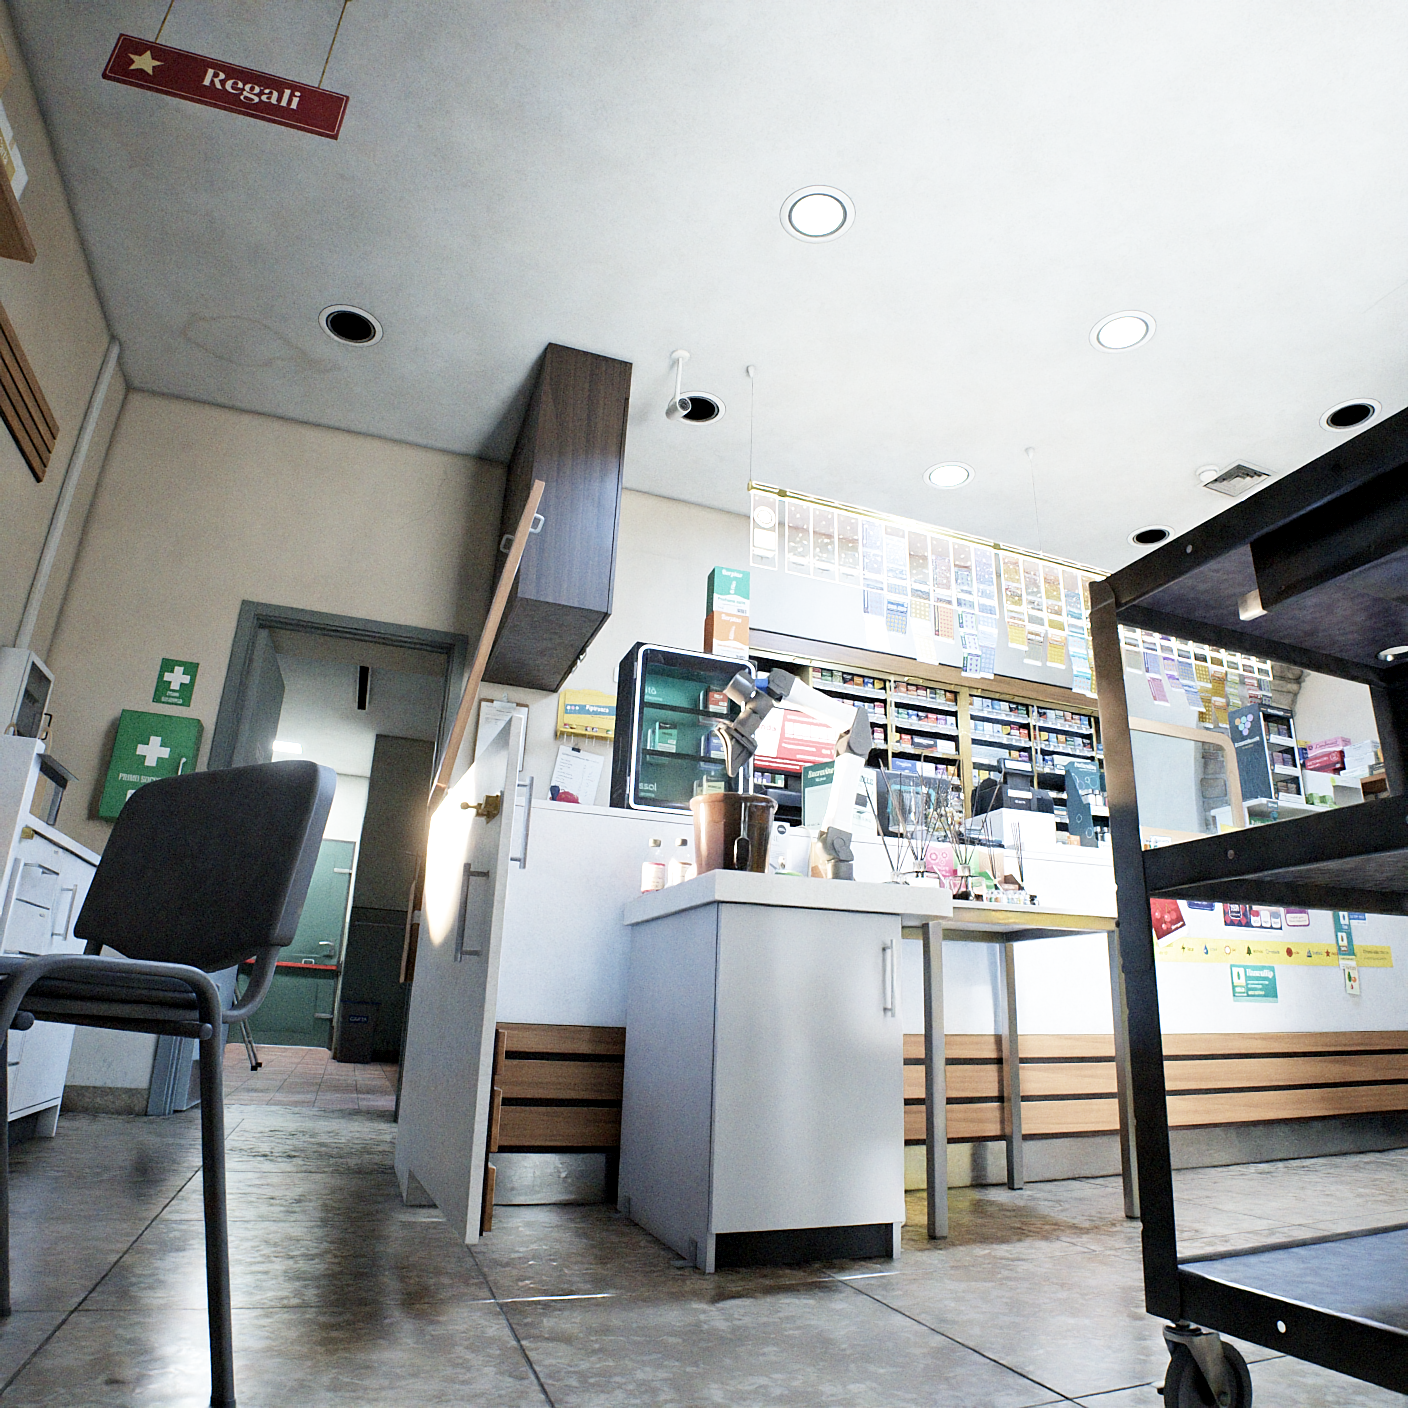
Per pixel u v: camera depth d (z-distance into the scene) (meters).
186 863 1.344
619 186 3.046
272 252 3.328
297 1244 1.718
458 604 4.386
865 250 3.285
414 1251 1.731
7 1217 1.224
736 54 2.578
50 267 3.042
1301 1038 3.241
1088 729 5.600
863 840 2.833
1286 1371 1.179
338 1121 3.591
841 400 4.130
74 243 3.199
